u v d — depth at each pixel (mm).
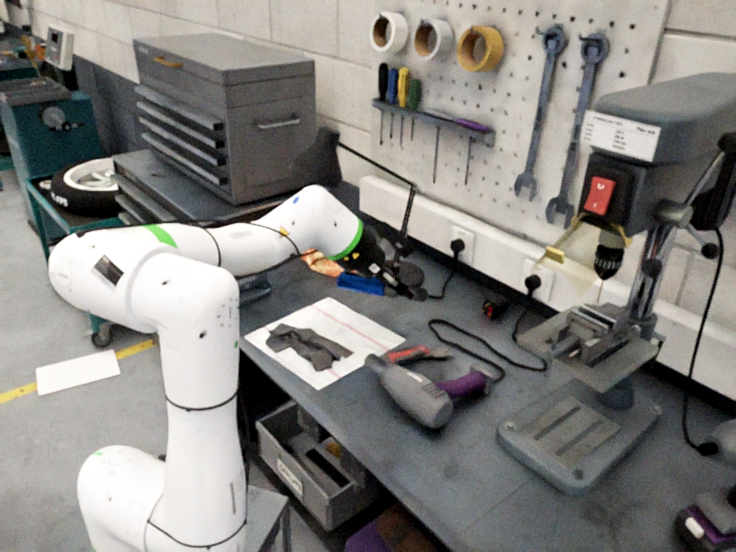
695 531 948
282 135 1920
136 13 3091
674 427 1222
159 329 795
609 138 845
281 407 2031
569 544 982
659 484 1093
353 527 1802
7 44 4983
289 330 1481
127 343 2945
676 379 1351
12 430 2424
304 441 2096
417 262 1815
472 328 1515
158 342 2619
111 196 2679
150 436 2409
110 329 3045
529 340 1051
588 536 995
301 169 1438
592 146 884
